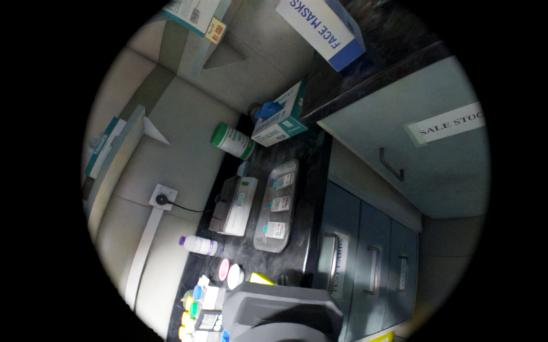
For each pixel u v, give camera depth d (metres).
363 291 0.459
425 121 0.297
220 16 0.356
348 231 0.462
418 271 0.800
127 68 0.665
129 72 0.671
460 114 0.258
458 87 0.218
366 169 0.580
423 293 0.735
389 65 0.223
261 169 0.634
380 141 0.380
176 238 0.689
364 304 0.454
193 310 0.470
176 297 0.624
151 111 0.711
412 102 0.271
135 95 0.676
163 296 0.611
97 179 0.418
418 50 0.192
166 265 0.645
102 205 0.497
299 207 0.390
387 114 0.308
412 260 0.722
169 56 0.708
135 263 0.567
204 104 0.868
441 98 0.247
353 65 0.289
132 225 0.602
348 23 0.267
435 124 0.296
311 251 0.329
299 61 0.638
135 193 0.628
